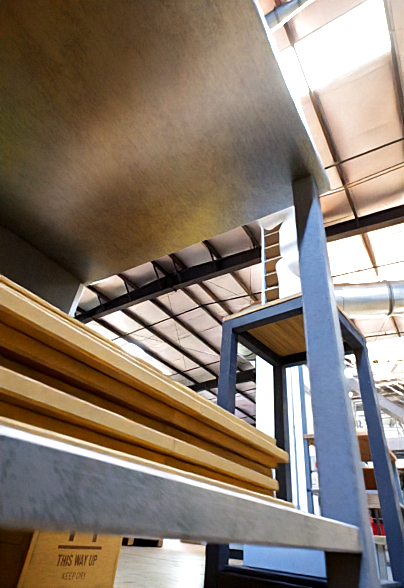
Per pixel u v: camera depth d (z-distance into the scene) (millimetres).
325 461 363
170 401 185
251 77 509
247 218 735
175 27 467
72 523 90
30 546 711
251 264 11303
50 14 466
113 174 671
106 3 451
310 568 695
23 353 128
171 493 123
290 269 1266
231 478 231
